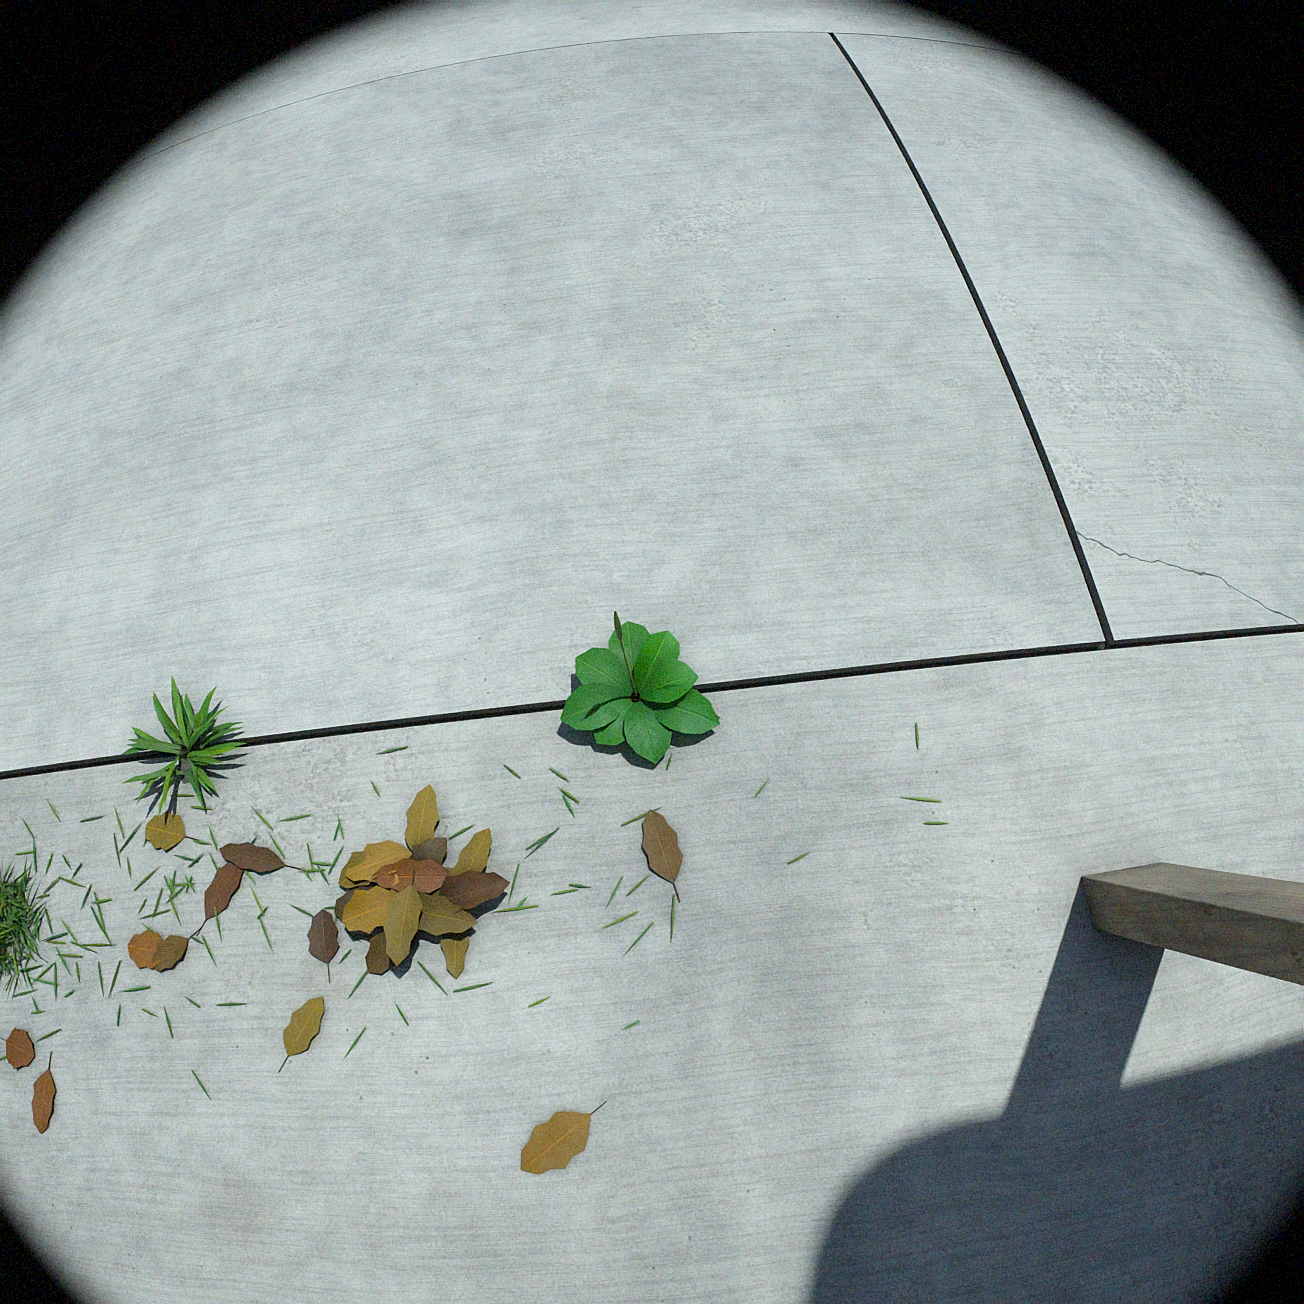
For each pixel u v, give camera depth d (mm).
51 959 571
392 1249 494
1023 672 609
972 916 549
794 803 584
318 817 599
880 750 594
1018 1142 497
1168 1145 487
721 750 600
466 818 593
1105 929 523
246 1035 546
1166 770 576
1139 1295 453
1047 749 587
